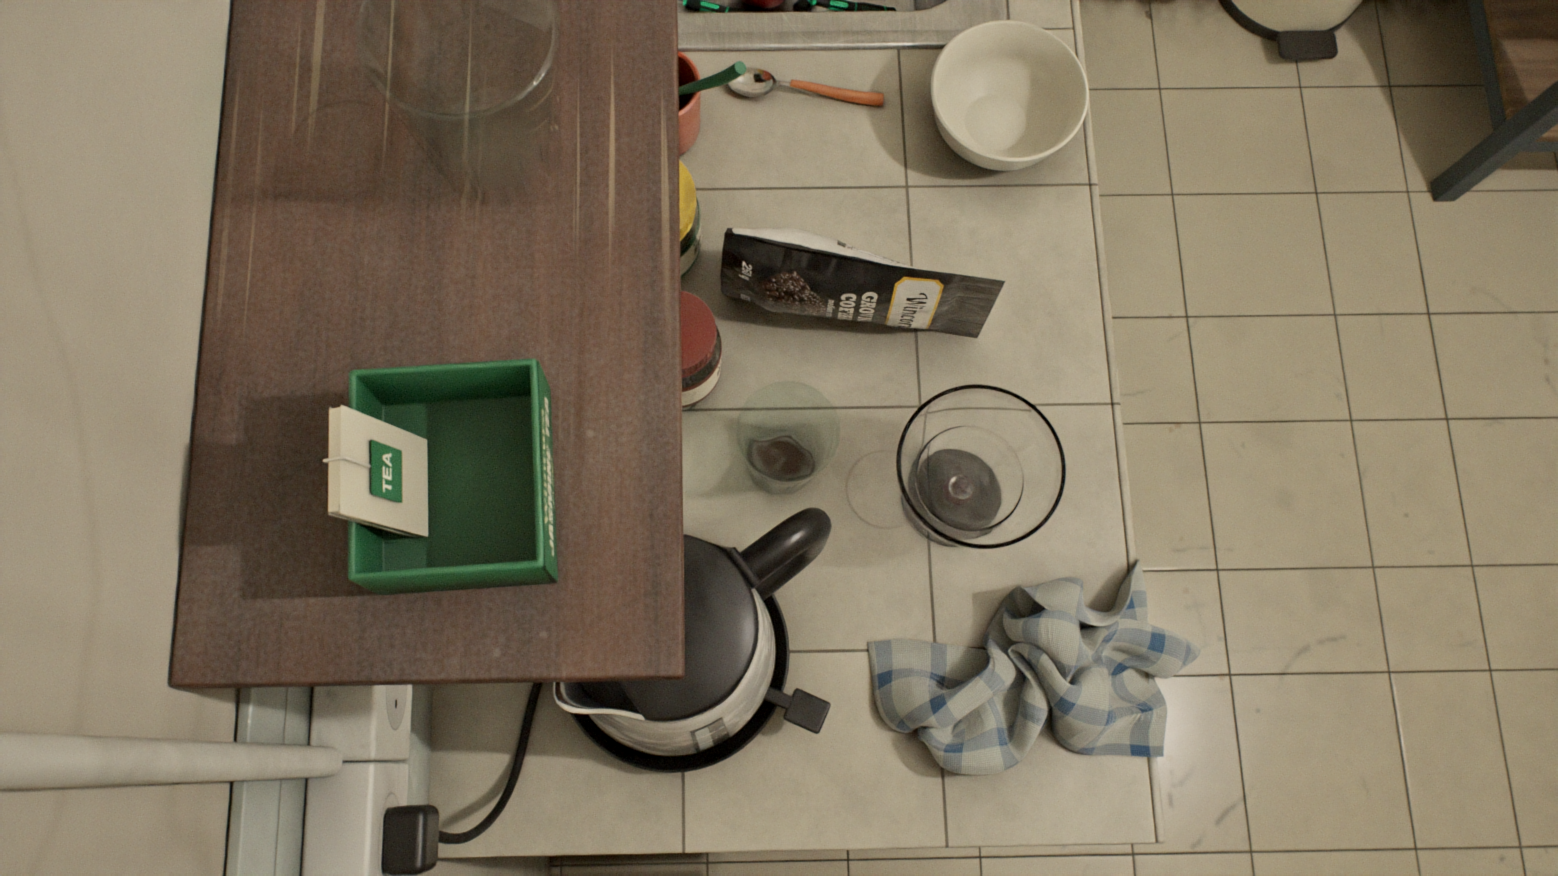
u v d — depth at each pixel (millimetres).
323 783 700
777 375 1105
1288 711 1911
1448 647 1937
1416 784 1885
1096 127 2158
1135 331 2064
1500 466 2011
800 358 1109
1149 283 2085
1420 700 1917
